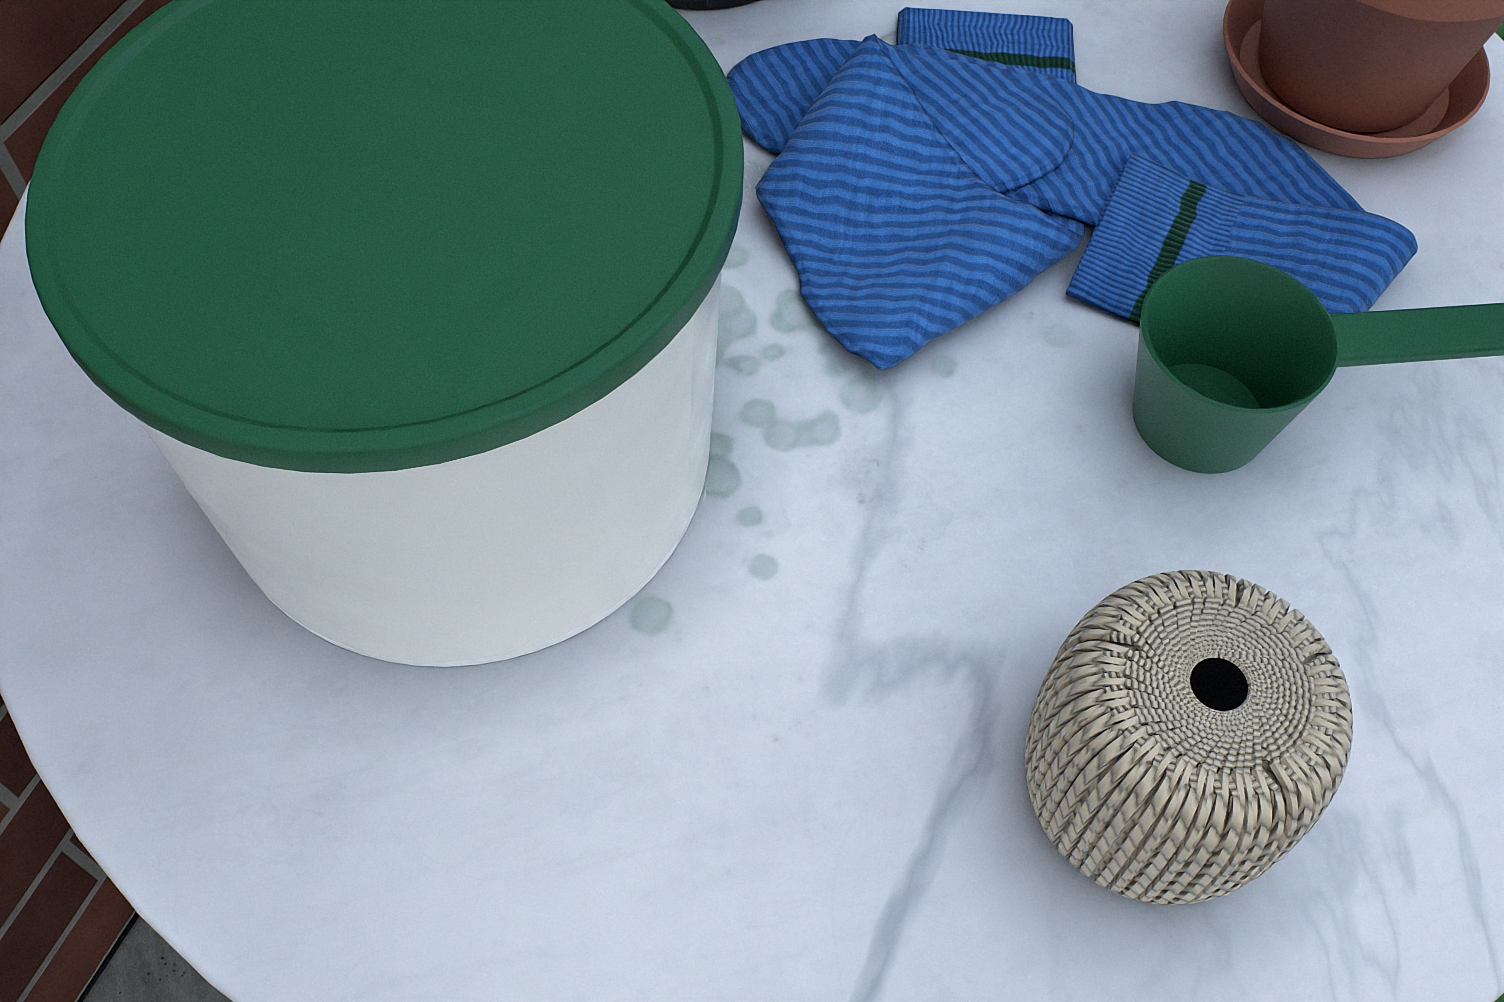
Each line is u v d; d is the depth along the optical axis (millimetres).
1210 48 566
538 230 342
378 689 420
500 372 320
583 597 410
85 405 471
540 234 341
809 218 502
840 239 502
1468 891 392
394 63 371
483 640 409
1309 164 528
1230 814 333
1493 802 405
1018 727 416
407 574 368
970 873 394
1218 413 424
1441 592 440
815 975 379
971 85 532
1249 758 336
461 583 376
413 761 409
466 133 358
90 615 431
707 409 415
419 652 413
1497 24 489
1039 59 554
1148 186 511
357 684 421
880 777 408
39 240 337
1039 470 462
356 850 395
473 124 360
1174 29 571
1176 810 334
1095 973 380
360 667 423
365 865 393
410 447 309
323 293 332
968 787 407
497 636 408
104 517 449
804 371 481
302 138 357
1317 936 385
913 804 404
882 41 534
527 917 386
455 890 390
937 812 403
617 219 344
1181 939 385
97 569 439
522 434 318
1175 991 378
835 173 504
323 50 374
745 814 402
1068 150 520
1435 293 502
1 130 700
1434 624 435
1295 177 524
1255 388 474
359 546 354
